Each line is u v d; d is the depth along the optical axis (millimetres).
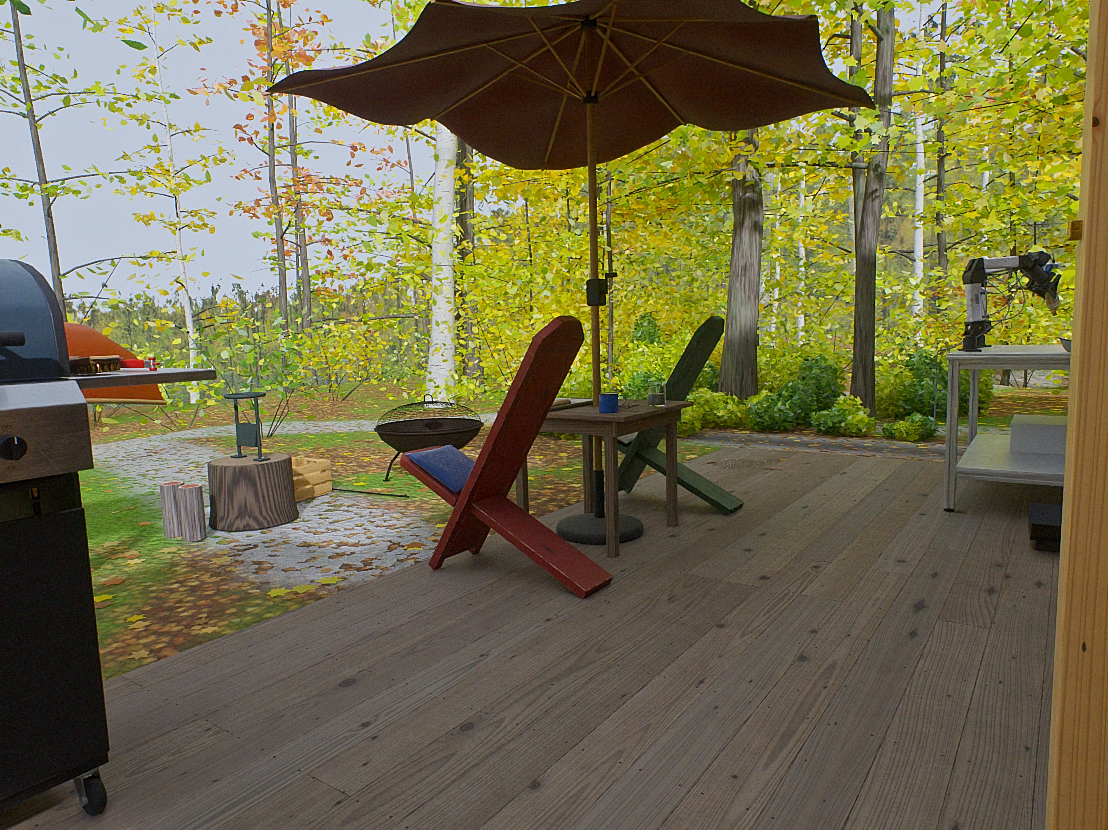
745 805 1451
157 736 1767
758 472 4722
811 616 2377
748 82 3417
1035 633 2201
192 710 1886
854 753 1615
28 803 1522
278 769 1617
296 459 4572
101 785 1470
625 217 8999
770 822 1399
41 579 1360
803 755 1613
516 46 3221
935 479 4364
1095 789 784
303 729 1779
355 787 1545
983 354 3454
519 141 3981
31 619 1349
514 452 2853
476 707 1860
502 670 2060
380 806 1480
